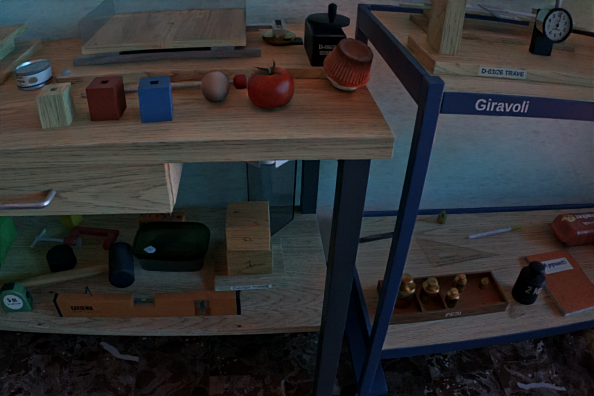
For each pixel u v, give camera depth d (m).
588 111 0.628
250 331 0.942
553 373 1.188
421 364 1.235
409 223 0.725
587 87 0.668
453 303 0.993
